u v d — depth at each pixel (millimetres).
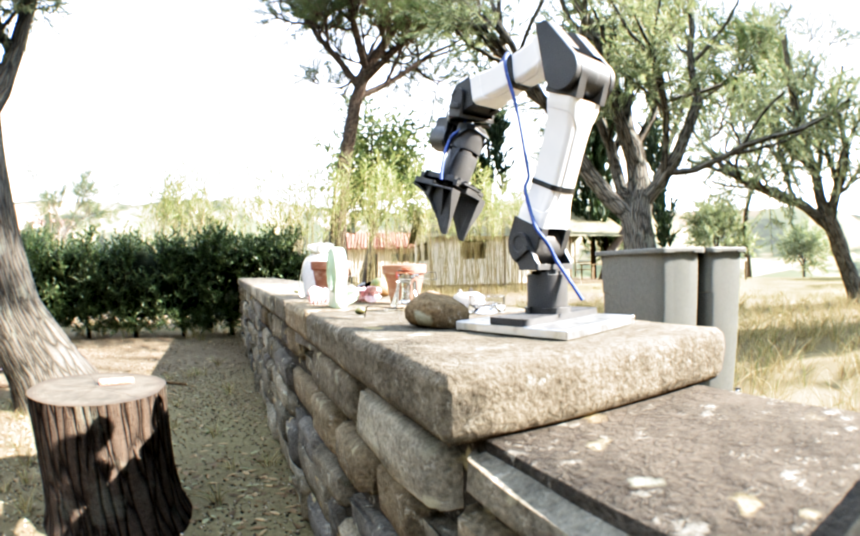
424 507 575
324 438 988
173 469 1351
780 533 220
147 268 5317
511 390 455
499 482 393
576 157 678
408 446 534
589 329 619
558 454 406
